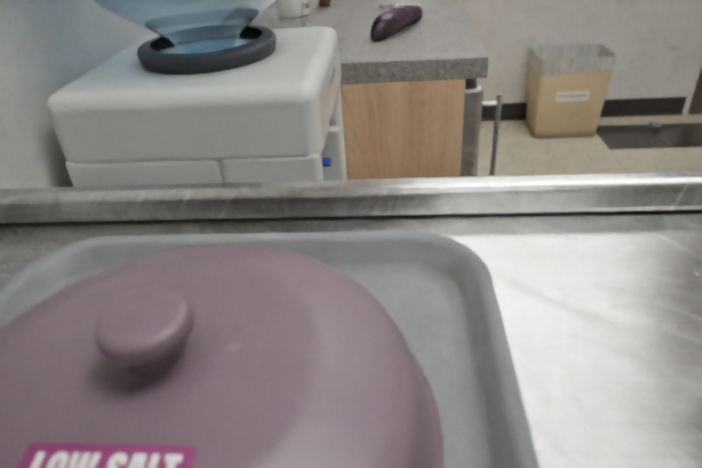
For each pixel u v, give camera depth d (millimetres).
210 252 297
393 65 968
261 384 208
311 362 217
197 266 277
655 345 302
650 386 278
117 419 197
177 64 643
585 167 2483
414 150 1059
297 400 201
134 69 687
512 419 243
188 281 266
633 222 406
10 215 450
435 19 1218
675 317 319
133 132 628
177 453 182
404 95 998
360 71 978
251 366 216
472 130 1052
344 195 420
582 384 282
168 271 275
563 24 2715
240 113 607
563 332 315
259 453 183
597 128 2841
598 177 407
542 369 292
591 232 398
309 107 601
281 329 233
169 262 284
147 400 204
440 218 427
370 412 204
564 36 2747
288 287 258
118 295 260
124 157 647
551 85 2601
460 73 969
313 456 186
